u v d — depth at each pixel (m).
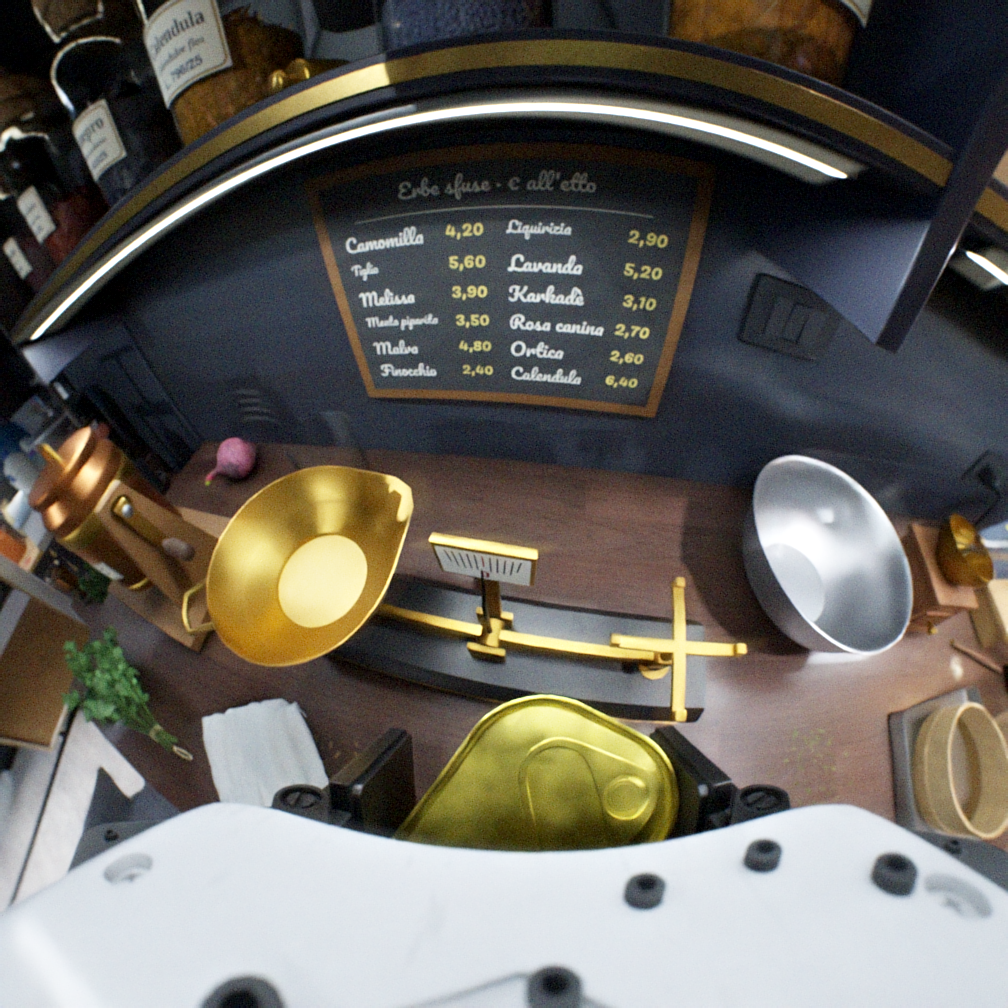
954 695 0.186
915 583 0.256
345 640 0.197
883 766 0.181
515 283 0.289
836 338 0.241
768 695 0.279
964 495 0.294
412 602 0.326
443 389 0.409
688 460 0.438
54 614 0.805
